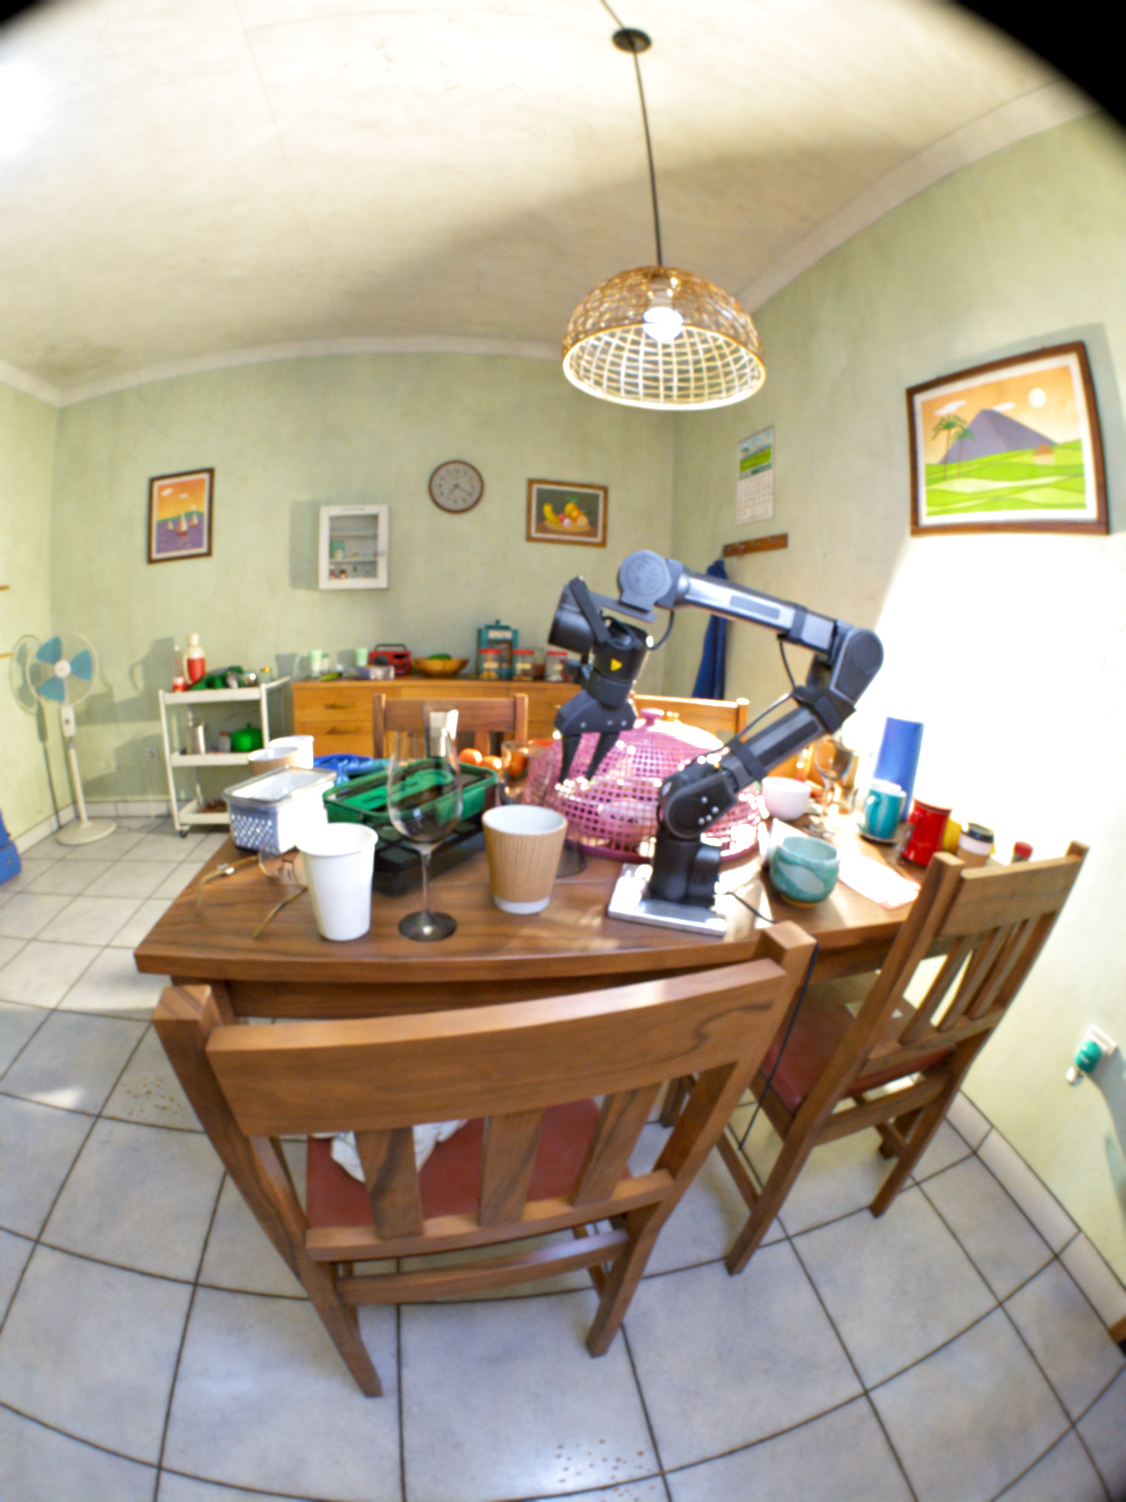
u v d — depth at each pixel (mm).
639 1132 391
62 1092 1084
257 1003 633
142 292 1385
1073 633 725
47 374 1760
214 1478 363
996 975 592
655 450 2678
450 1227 418
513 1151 361
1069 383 501
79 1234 734
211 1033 263
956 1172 886
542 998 671
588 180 1028
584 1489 421
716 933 628
